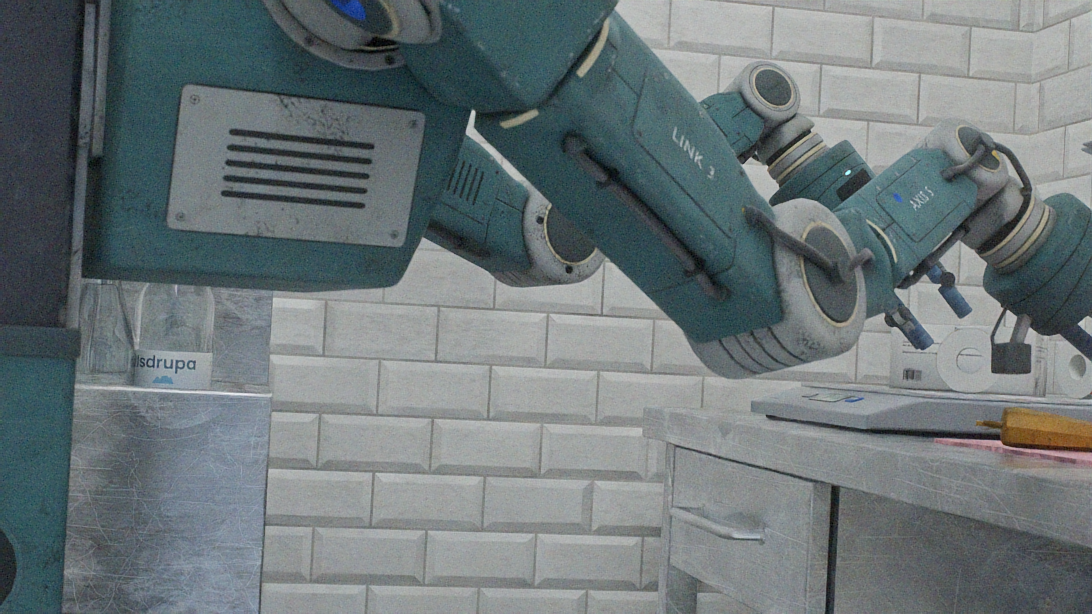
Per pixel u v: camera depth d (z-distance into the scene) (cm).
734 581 159.1
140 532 160.2
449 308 205.0
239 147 81.7
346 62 82.5
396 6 72.6
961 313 150.2
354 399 202.4
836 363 215.8
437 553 204.4
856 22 216.8
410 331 204.0
